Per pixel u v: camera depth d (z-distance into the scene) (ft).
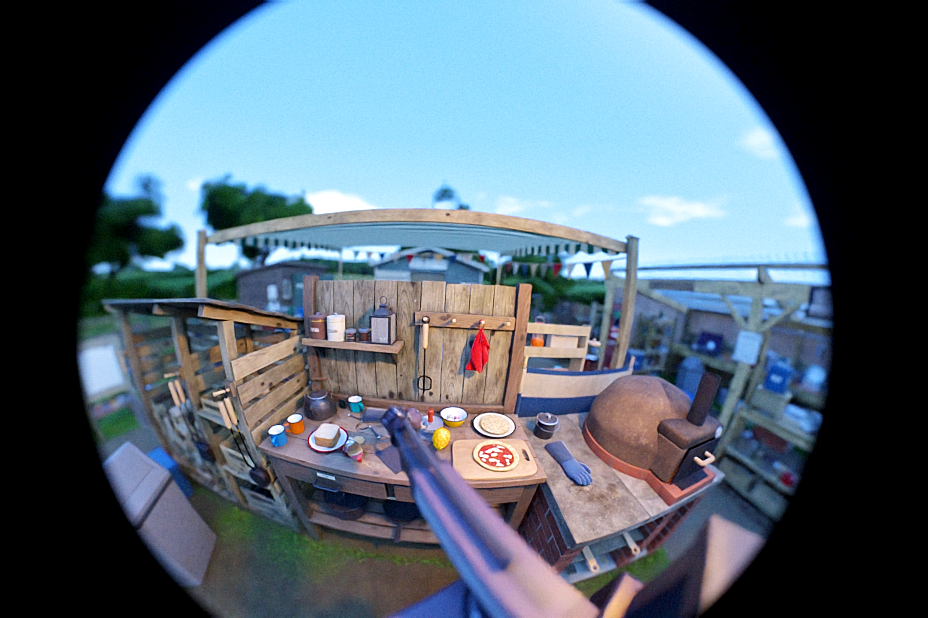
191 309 2.181
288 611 1.292
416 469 1.283
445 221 4.278
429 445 1.593
